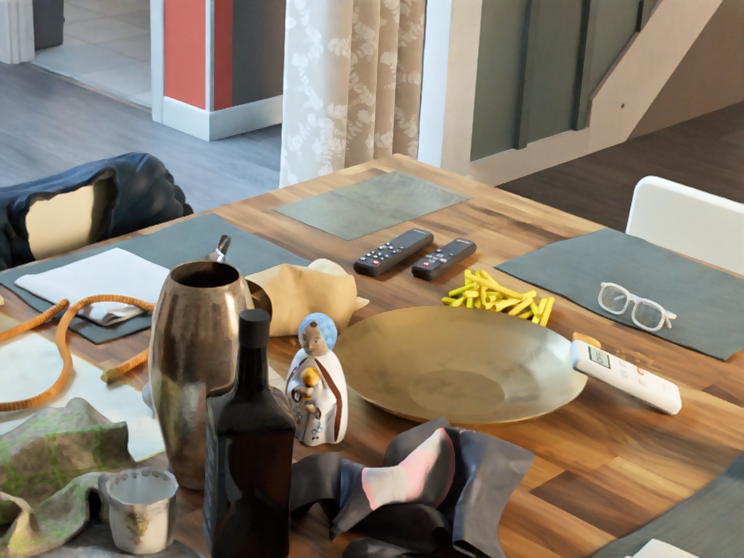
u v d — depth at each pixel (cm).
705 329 217.3
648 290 229.2
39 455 168.5
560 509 171.4
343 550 161.8
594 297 225.8
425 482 164.2
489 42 469.1
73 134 519.9
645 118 547.7
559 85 503.8
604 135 530.5
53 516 163.7
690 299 226.7
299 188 263.4
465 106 458.7
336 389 179.7
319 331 177.2
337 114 412.1
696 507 172.5
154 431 183.1
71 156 499.1
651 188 263.5
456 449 167.3
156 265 227.6
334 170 418.5
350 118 423.9
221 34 510.0
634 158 524.8
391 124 427.7
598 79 519.7
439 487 166.6
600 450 184.2
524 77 485.7
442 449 167.0
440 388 196.2
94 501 168.3
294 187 263.7
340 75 407.8
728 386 201.5
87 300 210.5
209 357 162.3
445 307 208.6
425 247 241.3
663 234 263.0
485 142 483.7
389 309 218.9
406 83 431.8
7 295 217.1
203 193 473.3
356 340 200.4
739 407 196.2
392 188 265.3
